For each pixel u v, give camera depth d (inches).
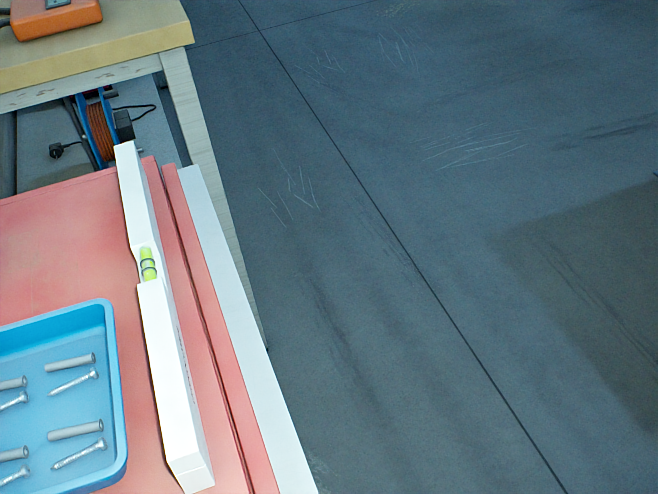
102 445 19.23
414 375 62.37
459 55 105.09
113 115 73.93
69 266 25.74
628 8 110.56
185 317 23.15
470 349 63.82
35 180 80.16
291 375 63.89
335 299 70.38
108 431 19.97
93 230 27.19
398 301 69.23
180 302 23.70
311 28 117.72
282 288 72.39
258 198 84.24
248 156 91.19
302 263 74.86
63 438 19.79
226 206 52.88
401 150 88.37
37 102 42.72
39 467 19.32
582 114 89.90
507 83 97.59
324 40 113.82
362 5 122.37
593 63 99.09
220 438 19.52
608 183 79.10
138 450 19.52
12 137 88.75
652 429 55.80
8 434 20.27
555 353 62.43
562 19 110.17
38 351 22.58
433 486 54.31
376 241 76.16
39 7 41.37
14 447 19.91
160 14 42.36
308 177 86.28
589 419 57.12
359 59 107.63
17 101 42.23
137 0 44.47
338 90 101.29
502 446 56.20
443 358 63.41
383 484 54.91
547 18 110.98
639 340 62.44
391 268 72.79
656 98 90.78
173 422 17.80
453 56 105.06
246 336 23.25
